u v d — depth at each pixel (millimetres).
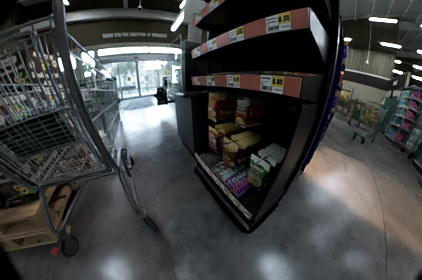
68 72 126
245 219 547
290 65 465
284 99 545
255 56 609
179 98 1062
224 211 634
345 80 5264
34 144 129
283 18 176
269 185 647
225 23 508
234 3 309
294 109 498
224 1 290
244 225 541
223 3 301
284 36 241
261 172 469
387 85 2962
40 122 130
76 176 291
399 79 1810
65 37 85
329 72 327
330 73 325
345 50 401
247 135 722
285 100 542
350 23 3447
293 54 433
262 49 457
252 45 381
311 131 452
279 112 588
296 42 282
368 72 3809
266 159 514
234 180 644
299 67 433
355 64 4361
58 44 81
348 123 3073
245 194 592
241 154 640
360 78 4349
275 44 344
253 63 637
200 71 837
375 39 2623
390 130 1855
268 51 503
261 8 335
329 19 229
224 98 669
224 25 537
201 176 913
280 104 557
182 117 1108
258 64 611
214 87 972
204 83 536
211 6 340
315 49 325
